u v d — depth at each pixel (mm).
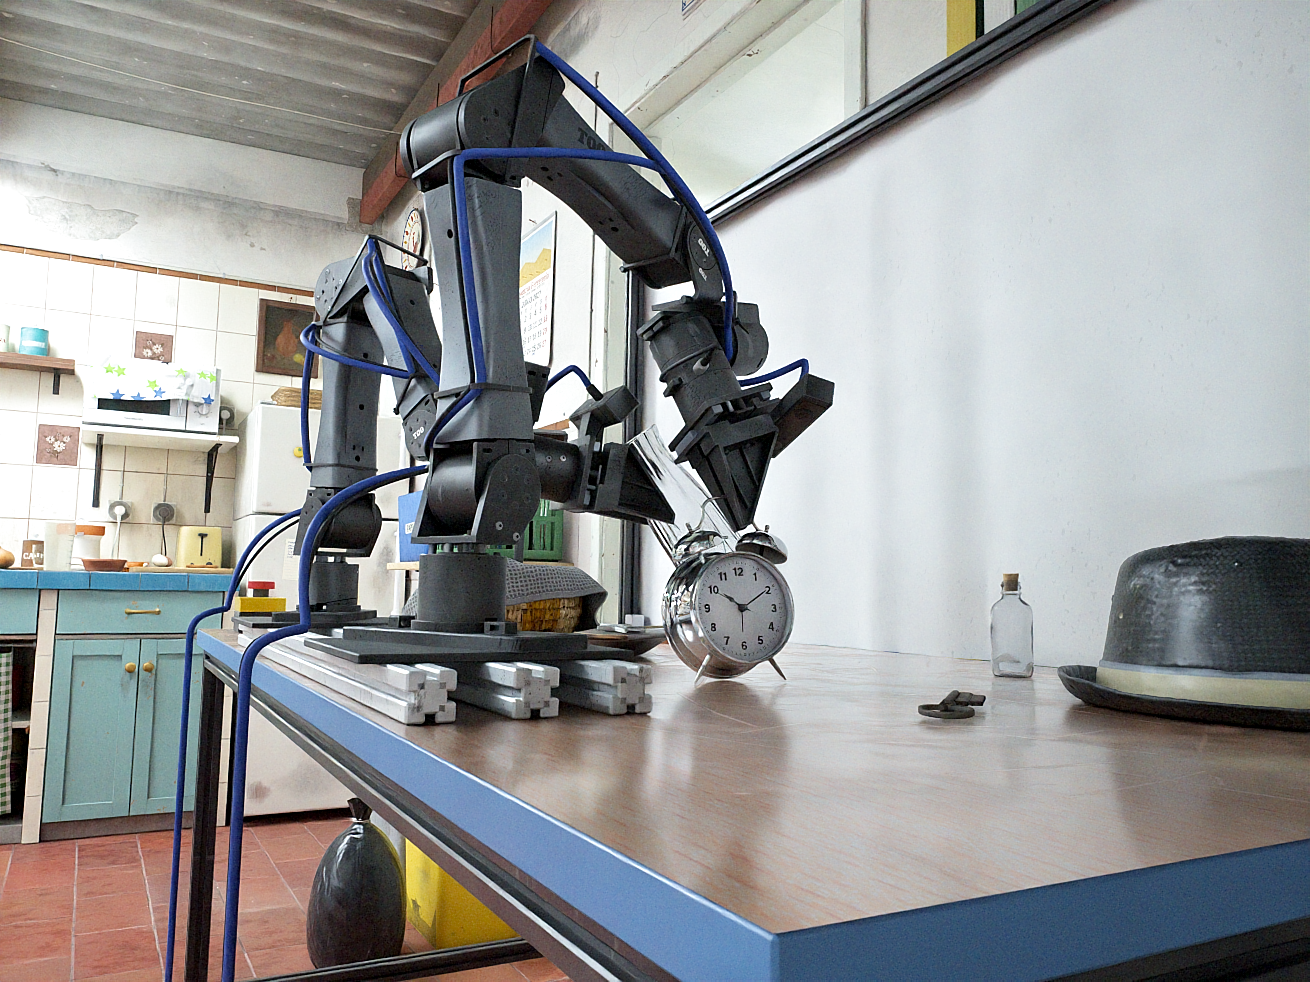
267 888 2829
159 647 3462
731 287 886
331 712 686
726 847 314
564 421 2680
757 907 255
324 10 3336
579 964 348
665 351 936
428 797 480
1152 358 1056
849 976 245
